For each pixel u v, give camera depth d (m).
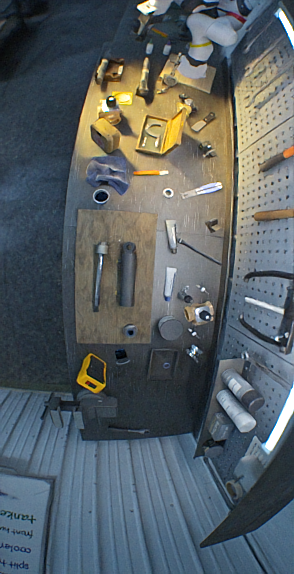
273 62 0.385
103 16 0.925
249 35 0.409
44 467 0.913
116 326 0.928
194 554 0.444
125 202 0.834
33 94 1.184
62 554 0.378
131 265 0.828
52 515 0.586
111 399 0.957
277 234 0.596
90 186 0.787
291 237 0.537
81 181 0.774
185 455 1.168
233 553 0.430
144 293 0.923
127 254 0.815
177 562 0.407
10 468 0.752
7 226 1.478
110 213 0.821
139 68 0.661
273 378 0.537
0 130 1.223
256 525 0.404
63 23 0.864
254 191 0.693
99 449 1.167
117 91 0.686
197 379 1.097
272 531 0.394
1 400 1.450
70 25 0.904
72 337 0.909
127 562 0.397
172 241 0.878
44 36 0.901
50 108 1.280
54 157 1.429
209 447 0.775
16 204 1.454
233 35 0.373
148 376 0.991
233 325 0.861
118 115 0.684
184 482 0.934
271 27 0.282
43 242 1.583
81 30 0.975
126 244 0.825
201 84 0.735
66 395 1.736
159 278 0.934
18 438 1.091
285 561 0.249
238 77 0.615
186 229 0.912
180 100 0.754
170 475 0.982
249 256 0.755
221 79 0.748
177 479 0.961
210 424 0.790
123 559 0.412
